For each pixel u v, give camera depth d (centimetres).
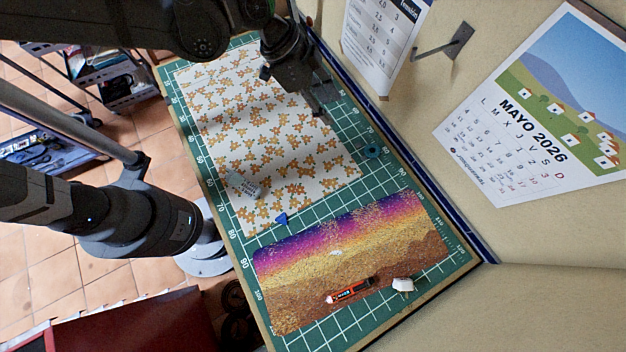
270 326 60.0
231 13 32.3
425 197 72.9
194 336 104.3
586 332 32.3
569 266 46.8
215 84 88.3
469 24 42.1
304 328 59.9
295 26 39.2
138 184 81.4
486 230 63.0
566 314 36.8
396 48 60.5
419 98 61.8
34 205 46.7
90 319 65.7
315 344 58.7
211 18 31.2
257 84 88.5
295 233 68.6
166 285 141.9
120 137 178.9
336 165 76.5
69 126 59.8
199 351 102.4
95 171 168.6
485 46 41.4
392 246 67.3
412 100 64.6
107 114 186.4
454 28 44.8
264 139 79.8
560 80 34.1
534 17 33.8
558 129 37.2
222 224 69.7
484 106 46.3
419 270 65.0
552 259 49.6
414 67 58.3
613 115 31.0
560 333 34.4
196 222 102.9
